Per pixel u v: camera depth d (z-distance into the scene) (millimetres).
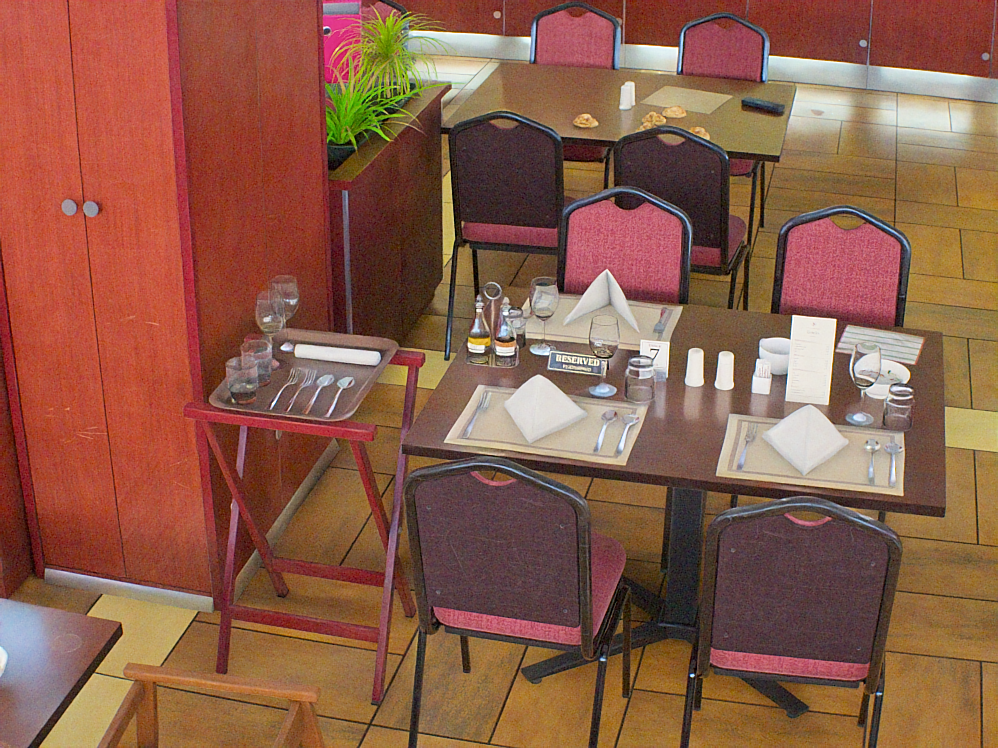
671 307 4358
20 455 4317
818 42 8981
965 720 3910
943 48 8807
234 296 4238
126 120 3808
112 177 3884
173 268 3950
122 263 3981
